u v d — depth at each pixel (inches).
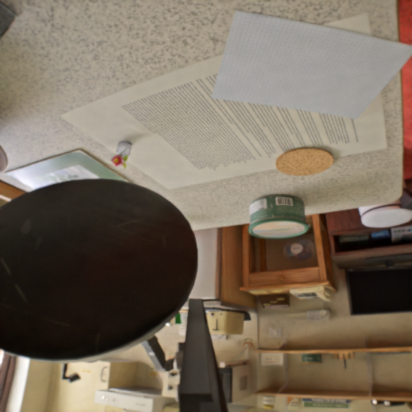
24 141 20.85
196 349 2.46
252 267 95.94
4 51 13.58
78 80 15.64
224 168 24.09
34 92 16.36
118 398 77.03
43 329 3.43
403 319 73.89
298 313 86.34
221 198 29.10
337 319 81.06
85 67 14.80
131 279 3.91
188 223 4.62
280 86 15.91
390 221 62.43
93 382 88.30
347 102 16.75
